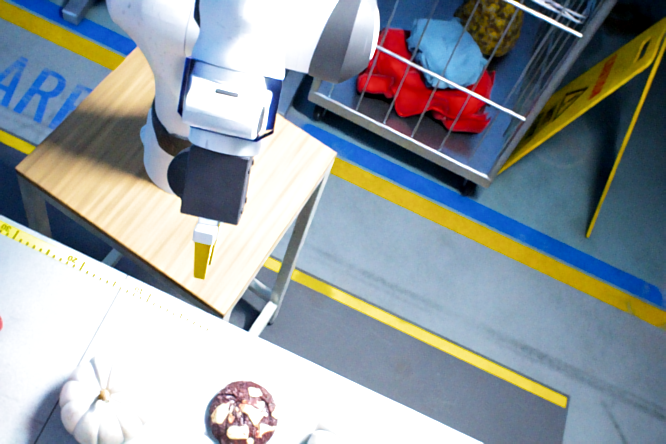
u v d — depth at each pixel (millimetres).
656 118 2701
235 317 1996
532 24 2545
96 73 2275
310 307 2056
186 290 1208
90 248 2000
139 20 992
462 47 2139
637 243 2412
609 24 2888
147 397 904
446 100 2157
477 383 2056
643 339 2245
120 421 875
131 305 1006
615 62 2117
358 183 2289
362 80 2179
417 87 2149
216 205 698
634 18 2936
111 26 2371
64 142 1279
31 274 997
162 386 964
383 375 2008
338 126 2376
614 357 2194
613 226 2424
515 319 2183
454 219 2302
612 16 2914
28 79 2213
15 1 2336
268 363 1009
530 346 2151
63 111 2186
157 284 1993
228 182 692
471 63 2115
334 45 732
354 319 2068
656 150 2625
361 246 2188
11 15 2307
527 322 2187
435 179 2360
